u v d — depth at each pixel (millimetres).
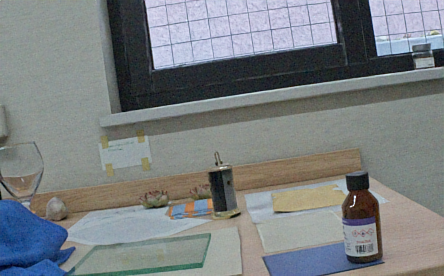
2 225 752
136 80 1396
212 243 811
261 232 847
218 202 995
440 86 1285
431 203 1303
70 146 1305
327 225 823
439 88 1285
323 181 1234
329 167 1282
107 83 1301
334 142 1297
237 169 1285
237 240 807
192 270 686
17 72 1296
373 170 1300
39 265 723
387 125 1293
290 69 1390
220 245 792
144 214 1146
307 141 1297
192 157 1303
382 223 782
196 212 1064
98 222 1121
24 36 1290
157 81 1396
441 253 596
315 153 1299
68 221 1186
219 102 1266
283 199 1089
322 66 1388
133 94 1399
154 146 1303
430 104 1288
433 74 1255
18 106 1301
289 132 1297
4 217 758
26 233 769
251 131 1298
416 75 1256
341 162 1280
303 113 1293
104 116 1273
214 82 1394
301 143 1298
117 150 1303
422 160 1297
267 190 1232
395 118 1291
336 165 1281
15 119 1303
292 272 629
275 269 651
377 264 603
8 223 756
